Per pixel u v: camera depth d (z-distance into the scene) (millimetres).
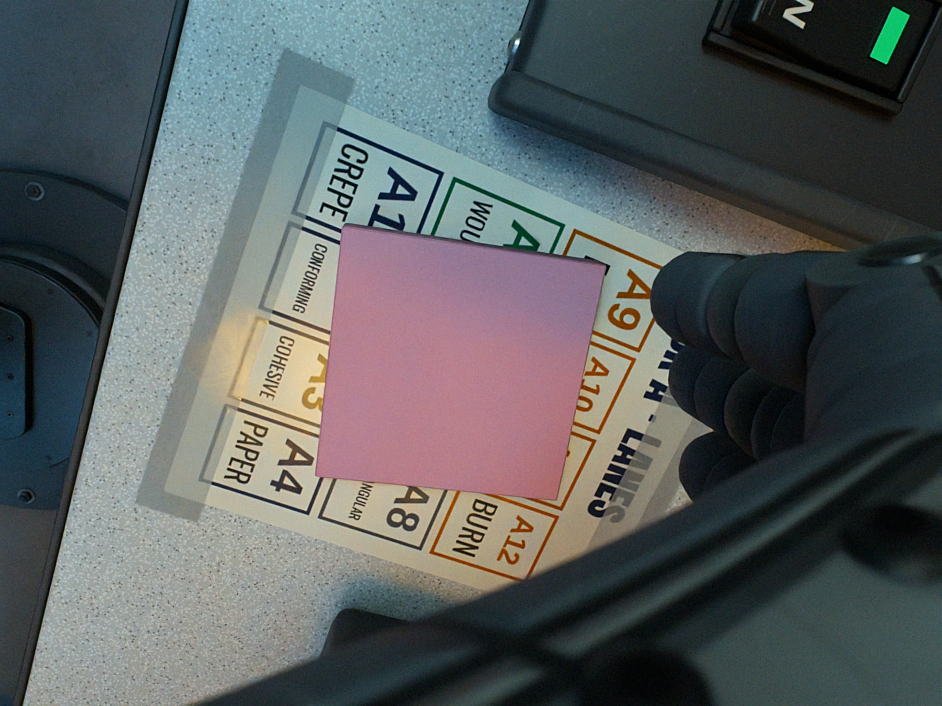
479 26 185
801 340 57
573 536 230
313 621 230
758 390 88
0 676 1232
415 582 229
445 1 182
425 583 230
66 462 1087
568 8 168
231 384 205
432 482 208
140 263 193
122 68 984
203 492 213
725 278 71
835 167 174
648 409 220
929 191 175
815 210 175
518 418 205
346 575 226
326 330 203
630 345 213
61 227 991
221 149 187
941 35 167
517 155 195
